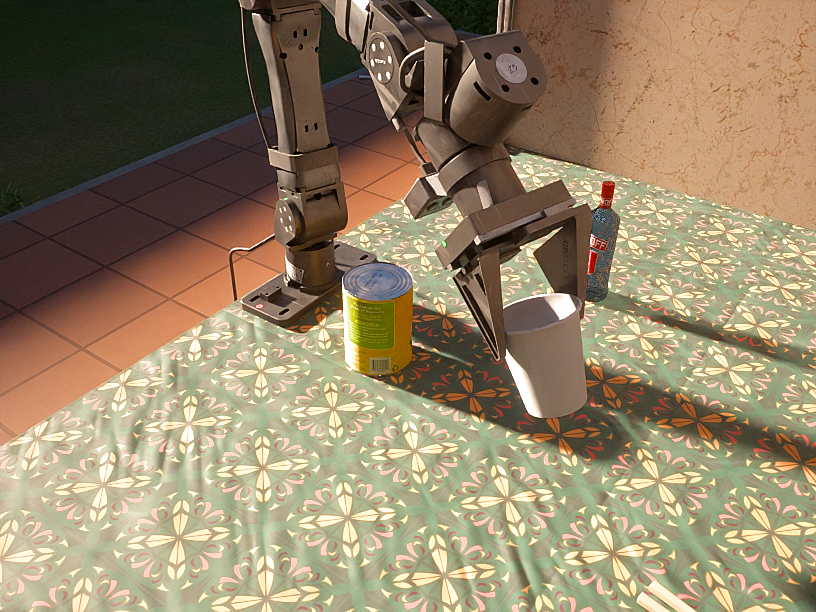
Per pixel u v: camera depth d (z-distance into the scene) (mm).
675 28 1167
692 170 1249
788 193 1179
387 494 754
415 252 1117
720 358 928
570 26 1259
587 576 682
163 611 650
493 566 689
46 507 738
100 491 754
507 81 597
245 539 710
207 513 734
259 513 734
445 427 829
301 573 681
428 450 802
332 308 1003
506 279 1062
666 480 772
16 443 805
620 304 1017
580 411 852
